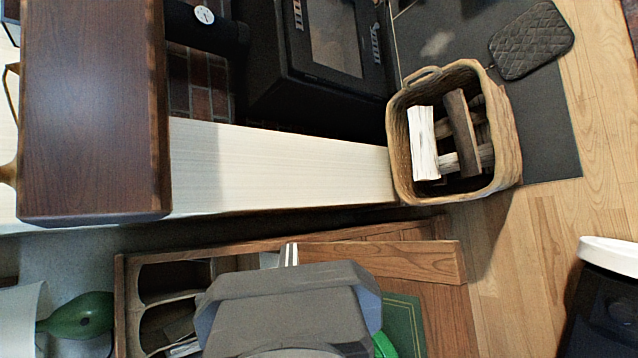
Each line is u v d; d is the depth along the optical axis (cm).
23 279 70.7
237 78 105.7
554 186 80.7
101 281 80.1
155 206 39.6
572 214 77.7
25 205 31.4
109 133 37.5
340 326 13.3
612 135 71.3
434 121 96.0
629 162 69.1
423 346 34.0
